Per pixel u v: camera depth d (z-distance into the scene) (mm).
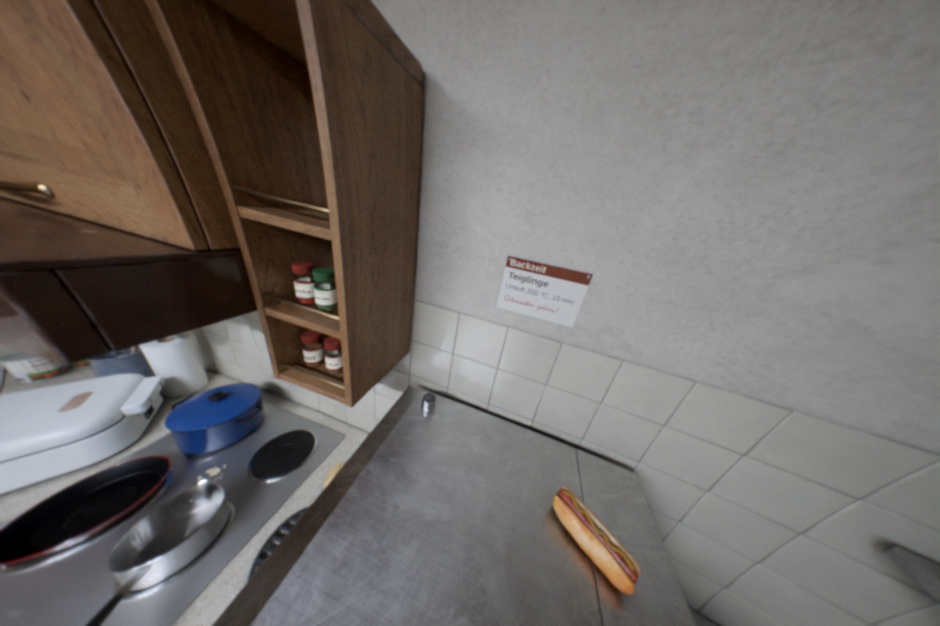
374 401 990
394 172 501
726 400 578
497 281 646
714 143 439
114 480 842
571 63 455
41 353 377
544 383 709
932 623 634
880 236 436
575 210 531
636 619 437
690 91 427
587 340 629
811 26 387
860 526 600
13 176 484
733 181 449
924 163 406
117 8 352
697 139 443
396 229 558
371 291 531
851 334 486
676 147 452
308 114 534
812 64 395
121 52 357
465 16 478
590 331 618
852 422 537
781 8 387
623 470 655
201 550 714
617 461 730
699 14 403
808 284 474
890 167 411
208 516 774
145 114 375
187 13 381
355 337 522
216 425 885
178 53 378
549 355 671
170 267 422
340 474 536
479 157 551
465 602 410
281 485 860
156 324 428
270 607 388
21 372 1119
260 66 452
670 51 420
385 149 461
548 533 503
